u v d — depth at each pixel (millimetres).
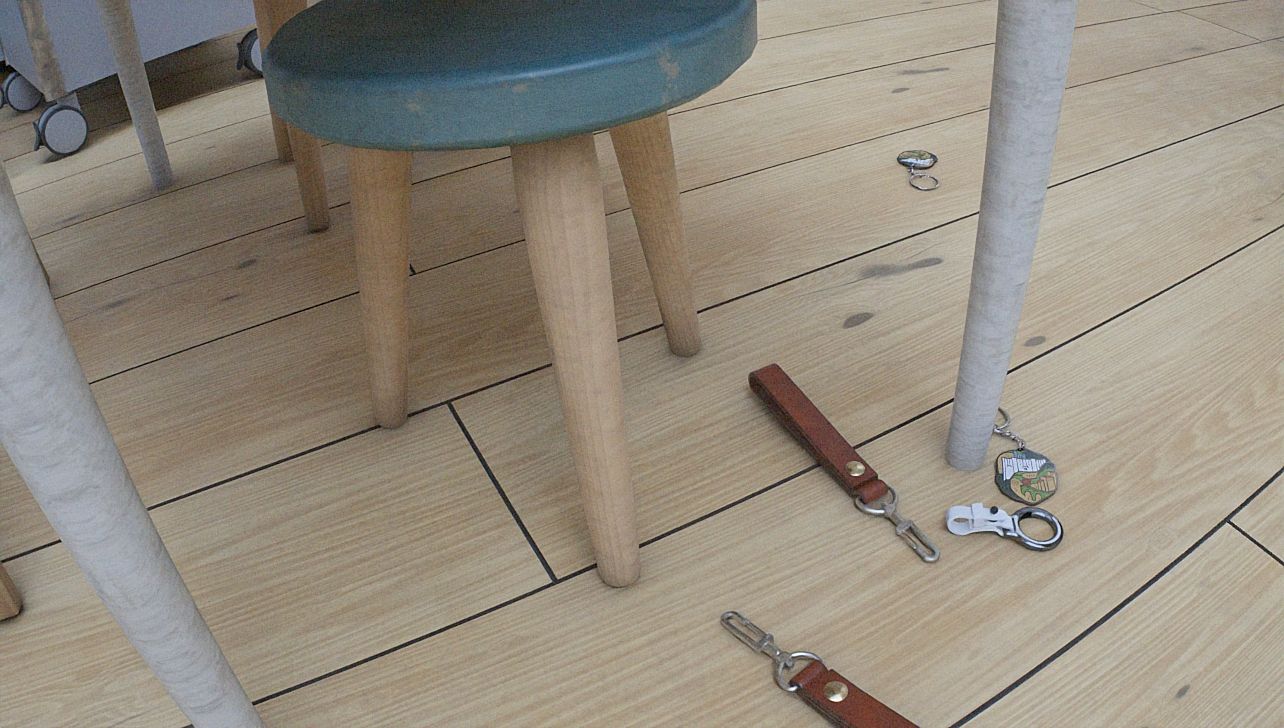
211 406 650
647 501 549
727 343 678
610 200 885
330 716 430
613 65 347
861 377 635
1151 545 484
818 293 727
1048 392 606
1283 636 417
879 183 885
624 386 643
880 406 608
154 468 593
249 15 1277
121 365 703
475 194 917
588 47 350
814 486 550
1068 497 523
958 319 686
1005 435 570
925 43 1265
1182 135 973
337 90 351
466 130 347
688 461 576
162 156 987
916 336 671
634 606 483
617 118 360
